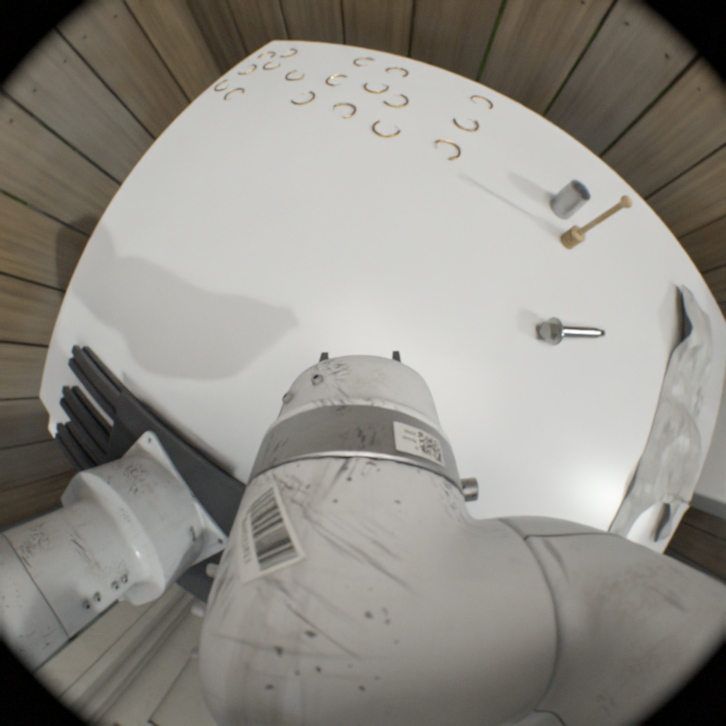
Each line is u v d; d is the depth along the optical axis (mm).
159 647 399
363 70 267
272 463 75
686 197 240
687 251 344
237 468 249
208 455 250
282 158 261
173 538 162
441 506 65
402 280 253
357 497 60
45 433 458
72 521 100
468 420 247
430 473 72
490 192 255
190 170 264
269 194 260
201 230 260
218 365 253
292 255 256
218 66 441
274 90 268
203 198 262
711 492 227
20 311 308
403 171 258
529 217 254
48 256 343
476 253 253
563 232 252
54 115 148
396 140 260
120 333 258
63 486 543
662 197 298
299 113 265
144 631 373
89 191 375
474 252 253
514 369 248
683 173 206
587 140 331
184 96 439
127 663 246
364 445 73
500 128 259
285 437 82
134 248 262
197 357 254
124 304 259
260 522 57
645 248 250
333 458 70
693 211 248
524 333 249
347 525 54
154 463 202
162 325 256
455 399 248
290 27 306
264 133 264
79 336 259
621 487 239
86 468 222
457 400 248
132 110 334
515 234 253
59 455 524
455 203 255
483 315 250
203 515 207
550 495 242
